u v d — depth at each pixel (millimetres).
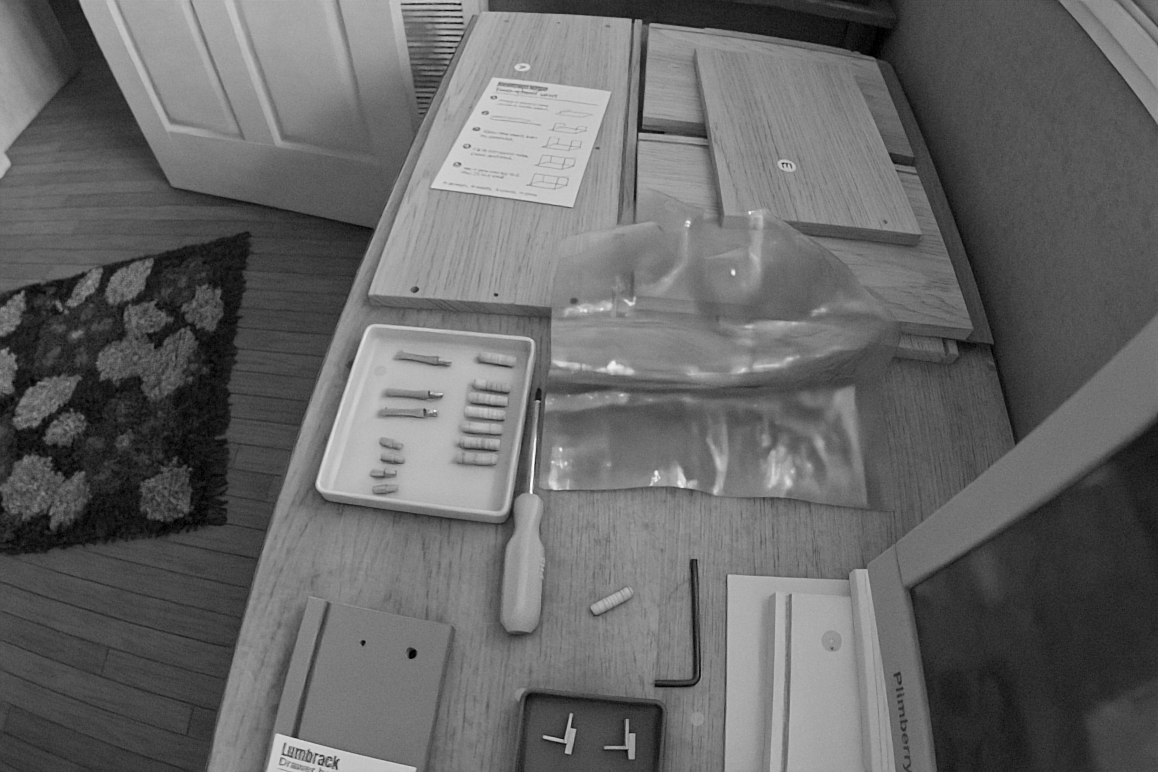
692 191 584
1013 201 524
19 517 1153
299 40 1150
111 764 936
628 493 467
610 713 385
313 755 349
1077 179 429
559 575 434
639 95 723
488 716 384
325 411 494
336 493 438
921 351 525
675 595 429
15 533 1144
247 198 1645
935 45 673
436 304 541
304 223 1627
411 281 543
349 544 439
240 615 1105
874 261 548
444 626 398
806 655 390
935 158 684
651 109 651
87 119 1940
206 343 1415
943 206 619
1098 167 402
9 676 991
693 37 741
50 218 1662
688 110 653
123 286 1483
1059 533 154
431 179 612
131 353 1385
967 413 509
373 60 1151
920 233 548
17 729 940
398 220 581
